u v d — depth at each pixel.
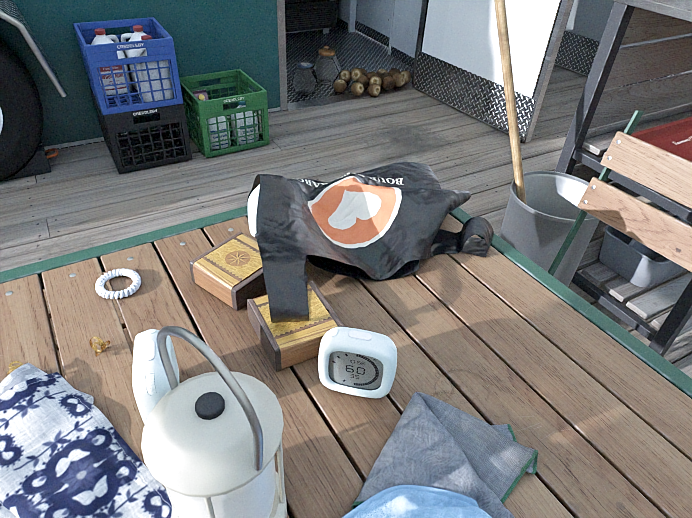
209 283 0.633
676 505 0.462
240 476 0.316
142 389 0.449
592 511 0.454
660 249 0.902
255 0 2.491
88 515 0.425
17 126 2.062
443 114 2.954
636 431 0.520
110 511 0.433
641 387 0.563
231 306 0.626
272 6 2.547
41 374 0.527
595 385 0.562
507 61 1.211
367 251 0.719
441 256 0.728
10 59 1.943
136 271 0.675
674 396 0.556
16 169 2.158
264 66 2.704
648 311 1.446
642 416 0.535
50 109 2.328
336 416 0.517
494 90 2.731
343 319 0.623
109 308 0.621
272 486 0.379
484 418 0.530
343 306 0.641
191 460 0.311
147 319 0.609
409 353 0.586
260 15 2.543
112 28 2.264
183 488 0.310
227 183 2.262
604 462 0.492
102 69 2.149
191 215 2.060
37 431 0.475
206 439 0.316
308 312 0.546
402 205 0.735
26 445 0.466
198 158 2.427
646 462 0.494
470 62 2.802
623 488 0.472
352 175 0.834
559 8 2.294
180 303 0.632
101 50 1.959
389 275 0.681
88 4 2.171
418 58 3.111
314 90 3.154
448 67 2.940
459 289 0.675
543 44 2.417
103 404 0.517
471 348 0.596
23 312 0.610
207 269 0.631
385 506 0.441
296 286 0.556
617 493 0.468
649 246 0.916
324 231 0.747
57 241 1.893
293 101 3.007
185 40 2.439
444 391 0.547
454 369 0.571
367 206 0.766
